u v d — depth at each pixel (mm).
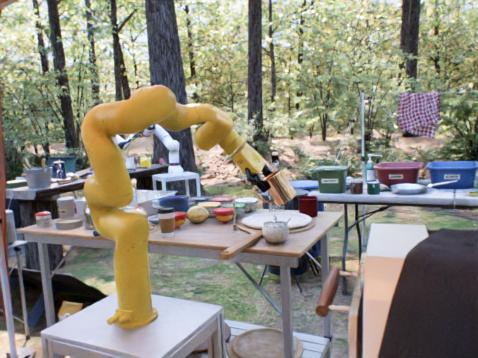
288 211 2005
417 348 540
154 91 1153
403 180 3126
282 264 1431
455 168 2946
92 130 1152
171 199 2099
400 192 2899
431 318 545
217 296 3287
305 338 1963
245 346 1872
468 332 542
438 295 560
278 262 1436
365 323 572
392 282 595
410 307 556
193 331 1177
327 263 1915
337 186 3074
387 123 12669
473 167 2908
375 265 623
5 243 2394
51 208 4116
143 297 1231
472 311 549
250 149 1516
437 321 543
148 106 1132
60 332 1220
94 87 26678
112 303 1393
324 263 1919
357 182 3075
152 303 1371
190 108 1317
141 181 5514
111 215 1227
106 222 1229
